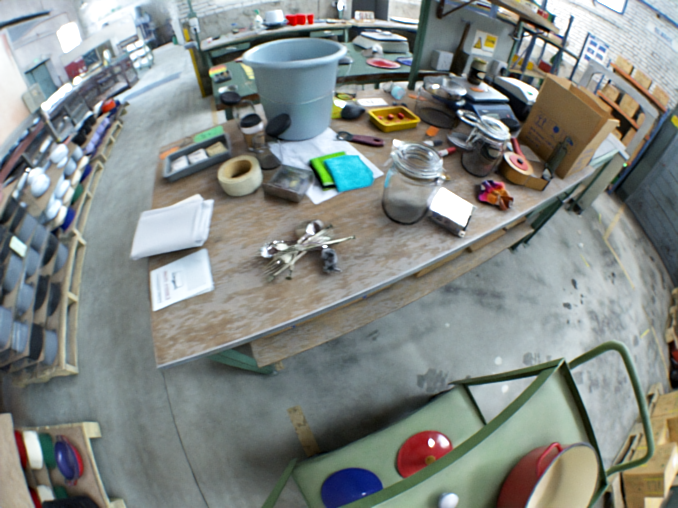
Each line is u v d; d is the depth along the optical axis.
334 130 0.750
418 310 1.303
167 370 1.089
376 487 0.645
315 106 0.610
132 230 1.600
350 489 0.635
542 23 0.519
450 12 0.604
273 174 0.635
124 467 0.718
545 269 1.422
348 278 0.478
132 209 1.722
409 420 0.803
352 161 0.633
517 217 0.577
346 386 1.099
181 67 4.218
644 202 1.603
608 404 0.806
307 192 0.597
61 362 0.871
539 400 0.363
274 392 1.076
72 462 0.511
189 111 2.643
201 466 0.827
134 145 2.314
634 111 1.154
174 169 0.639
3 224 0.667
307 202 0.580
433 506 0.273
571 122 0.546
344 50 0.517
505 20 1.096
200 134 0.770
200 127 2.362
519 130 0.855
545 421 0.333
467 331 1.227
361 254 0.506
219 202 0.585
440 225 0.546
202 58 2.137
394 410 1.028
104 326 1.179
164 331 0.410
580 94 0.606
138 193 1.826
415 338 1.221
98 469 0.648
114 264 1.433
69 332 1.094
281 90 0.542
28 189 1.329
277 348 0.940
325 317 1.013
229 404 1.028
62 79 4.406
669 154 0.946
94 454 0.700
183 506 0.669
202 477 0.793
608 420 0.738
